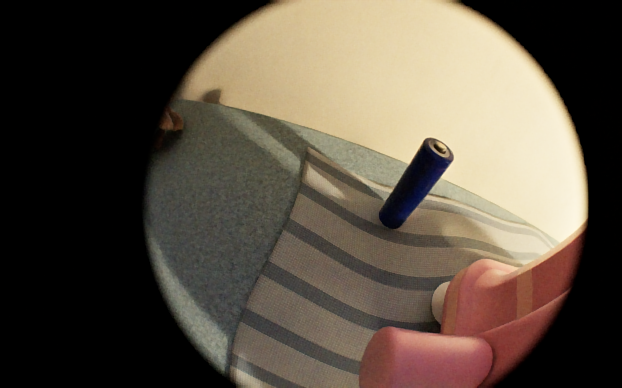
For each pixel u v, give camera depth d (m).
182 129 0.140
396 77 0.190
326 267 0.123
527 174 0.236
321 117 0.244
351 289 0.120
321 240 0.131
